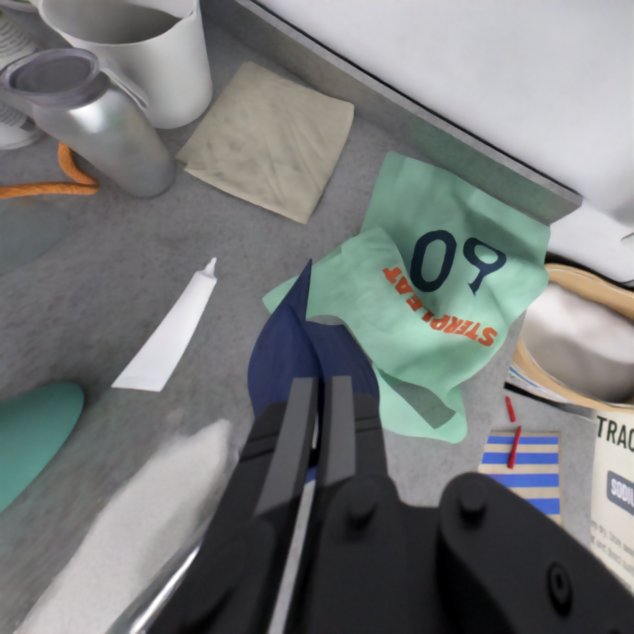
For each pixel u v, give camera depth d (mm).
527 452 599
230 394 307
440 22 438
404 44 482
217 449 286
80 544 254
